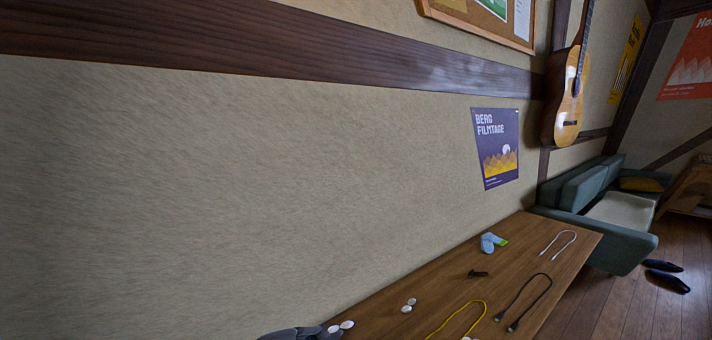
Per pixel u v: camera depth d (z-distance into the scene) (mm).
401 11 387
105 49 217
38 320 262
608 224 1111
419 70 458
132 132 250
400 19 391
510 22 570
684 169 2004
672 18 1427
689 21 1395
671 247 1676
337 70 358
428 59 461
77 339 291
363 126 430
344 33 343
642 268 1454
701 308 1147
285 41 302
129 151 254
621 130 2089
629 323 1073
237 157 321
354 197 485
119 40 220
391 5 372
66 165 230
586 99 1240
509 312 605
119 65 226
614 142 2207
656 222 2067
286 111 337
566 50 710
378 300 654
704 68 1497
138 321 325
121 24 217
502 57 616
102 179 250
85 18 204
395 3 375
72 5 198
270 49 295
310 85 343
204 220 327
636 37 1371
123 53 224
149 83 243
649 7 1291
